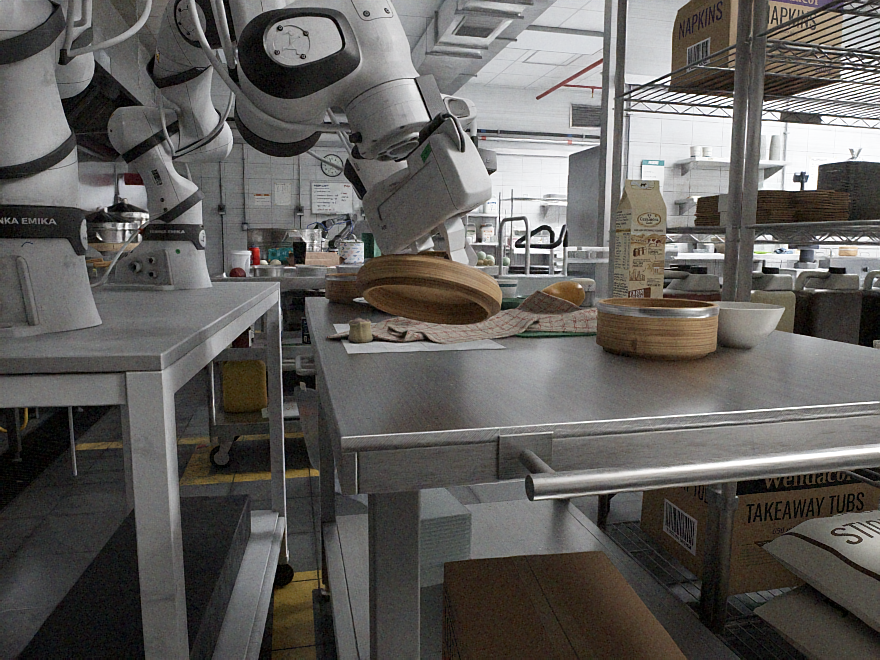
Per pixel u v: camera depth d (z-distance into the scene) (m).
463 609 0.895
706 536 1.288
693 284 1.576
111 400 0.570
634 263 1.209
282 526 1.636
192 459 2.730
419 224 0.640
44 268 0.690
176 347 0.619
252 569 1.387
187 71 1.218
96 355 0.563
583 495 0.423
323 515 1.626
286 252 4.022
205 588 1.123
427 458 0.466
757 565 1.403
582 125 9.411
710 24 1.405
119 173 7.470
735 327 0.826
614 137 1.620
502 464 0.478
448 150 0.565
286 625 1.545
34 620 1.543
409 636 0.510
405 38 0.639
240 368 2.828
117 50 5.402
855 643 1.063
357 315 1.208
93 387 0.567
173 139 1.320
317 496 2.345
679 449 0.516
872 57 1.219
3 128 0.659
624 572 1.384
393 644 0.508
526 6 5.068
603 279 5.320
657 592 1.304
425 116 0.624
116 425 3.223
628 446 0.504
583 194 5.613
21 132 0.667
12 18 0.606
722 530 1.239
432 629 1.175
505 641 0.824
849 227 1.037
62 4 0.715
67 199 0.716
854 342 1.704
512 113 9.154
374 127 0.617
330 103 0.645
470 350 0.819
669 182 5.349
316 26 0.583
